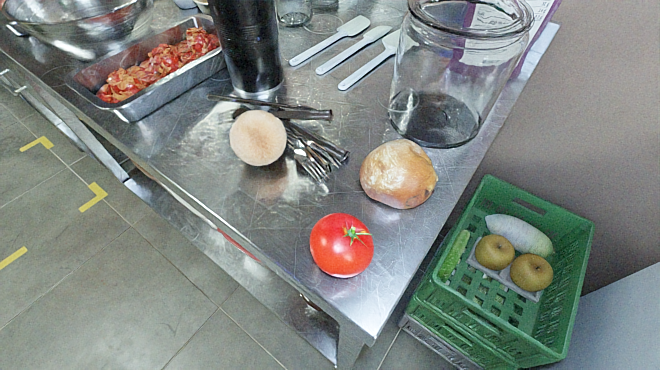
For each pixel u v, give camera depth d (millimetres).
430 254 1295
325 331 932
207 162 460
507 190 896
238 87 554
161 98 525
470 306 690
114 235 1351
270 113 439
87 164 1601
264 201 418
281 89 568
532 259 815
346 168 453
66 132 1460
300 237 385
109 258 1286
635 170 713
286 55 638
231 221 399
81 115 547
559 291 771
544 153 819
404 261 366
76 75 516
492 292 853
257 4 443
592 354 781
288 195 424
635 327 698
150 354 1071
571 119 724
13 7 571
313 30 702
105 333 1112
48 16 636
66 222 1391
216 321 1137
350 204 415
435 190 429
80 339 1100
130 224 1387
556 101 719
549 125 764
